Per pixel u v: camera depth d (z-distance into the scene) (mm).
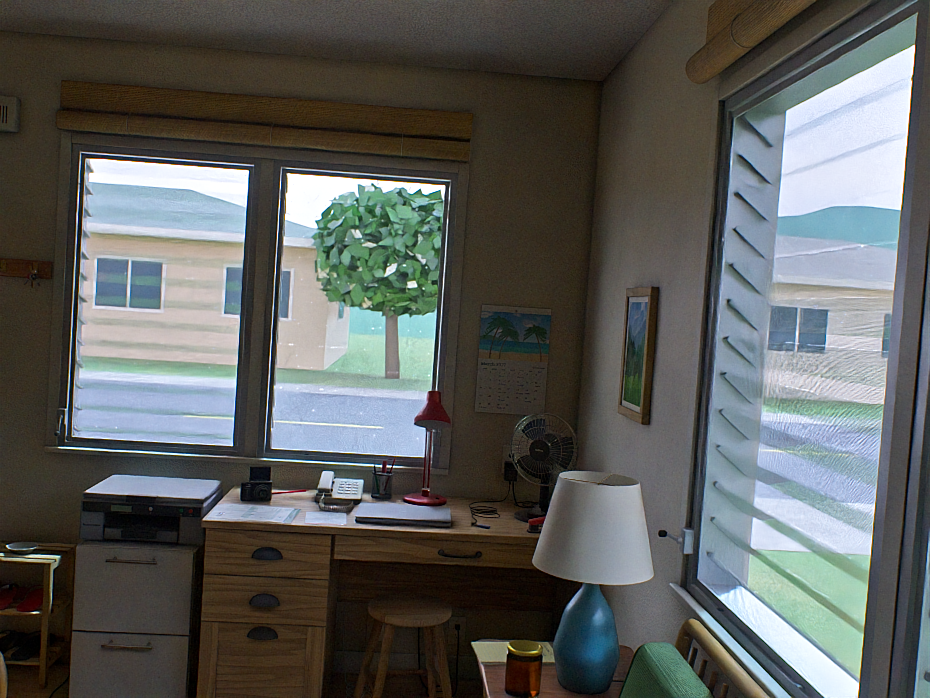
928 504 1266
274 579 3079
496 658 2403
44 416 3600
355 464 3661
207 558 3062
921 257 1304
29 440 3601
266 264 3627
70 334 3596
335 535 3111
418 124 3597
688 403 2312
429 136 3603
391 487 3610
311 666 3100
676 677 1812
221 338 3644
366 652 3292
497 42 3247
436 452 3707
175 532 3207
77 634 3142
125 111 3526
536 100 3662
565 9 2849
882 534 1365
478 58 3469
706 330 2220
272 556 3051
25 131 3545
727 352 2101
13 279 3568
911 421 1303
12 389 3588
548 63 3472
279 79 3596
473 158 3658
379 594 3665
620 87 3334
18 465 3602
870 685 1364
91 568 3134
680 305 2433
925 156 1310
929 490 1266
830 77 1663
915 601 1282
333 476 3540
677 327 2447
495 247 3679
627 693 1972
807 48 1744
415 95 3632
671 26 2699
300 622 3091
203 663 3077
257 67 3589
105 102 3519
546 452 3299
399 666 3722
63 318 3587
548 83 3662
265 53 3588
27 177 3554
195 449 3646
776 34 1891
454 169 3643
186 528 3210
